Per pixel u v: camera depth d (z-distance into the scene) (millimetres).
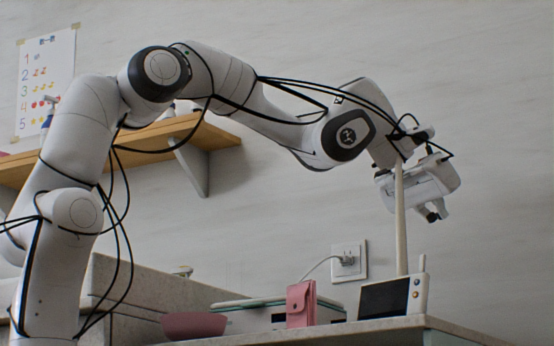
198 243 2904
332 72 2813
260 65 2932
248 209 2849
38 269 2017
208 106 2310
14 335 2016
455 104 2618
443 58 2662
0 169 3094
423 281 2140
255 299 2443
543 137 2489
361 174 2704
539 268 2426
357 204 2691
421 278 2144
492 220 2506
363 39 2788
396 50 2732
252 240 2821
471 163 2564
